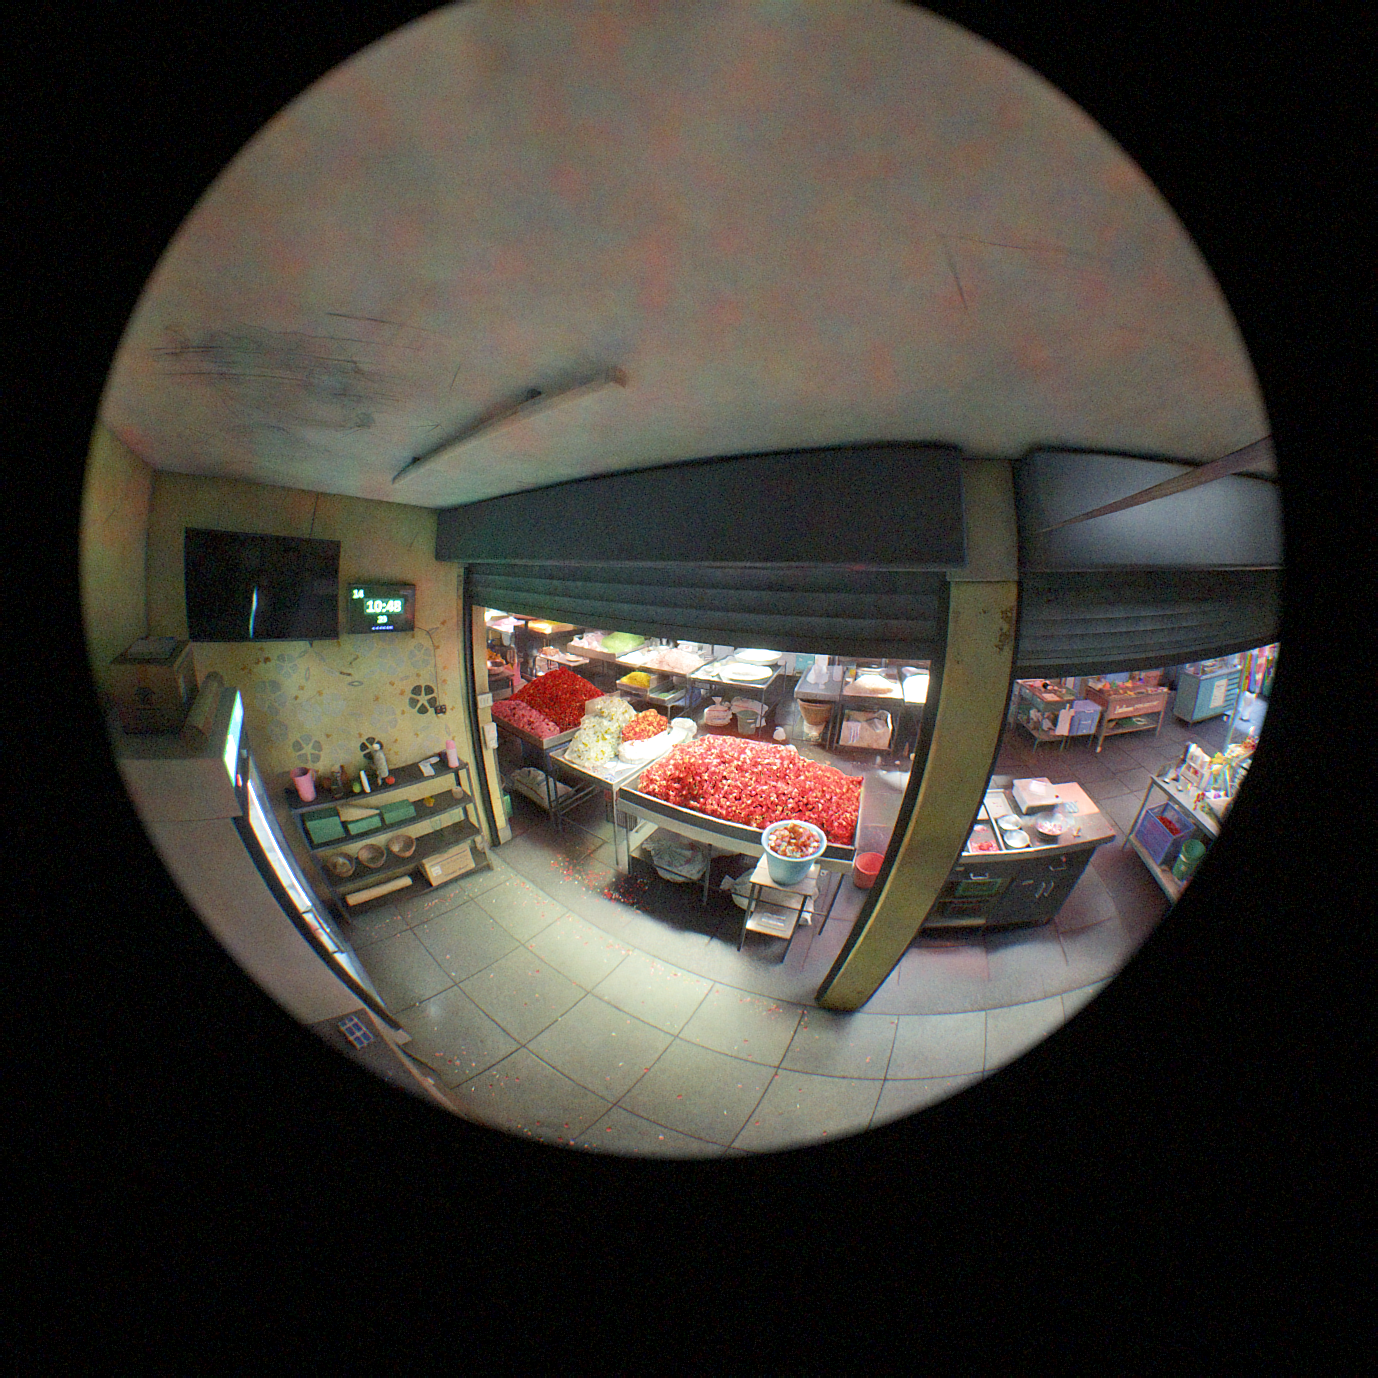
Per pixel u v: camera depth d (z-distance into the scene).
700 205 0.247
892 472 0.821
